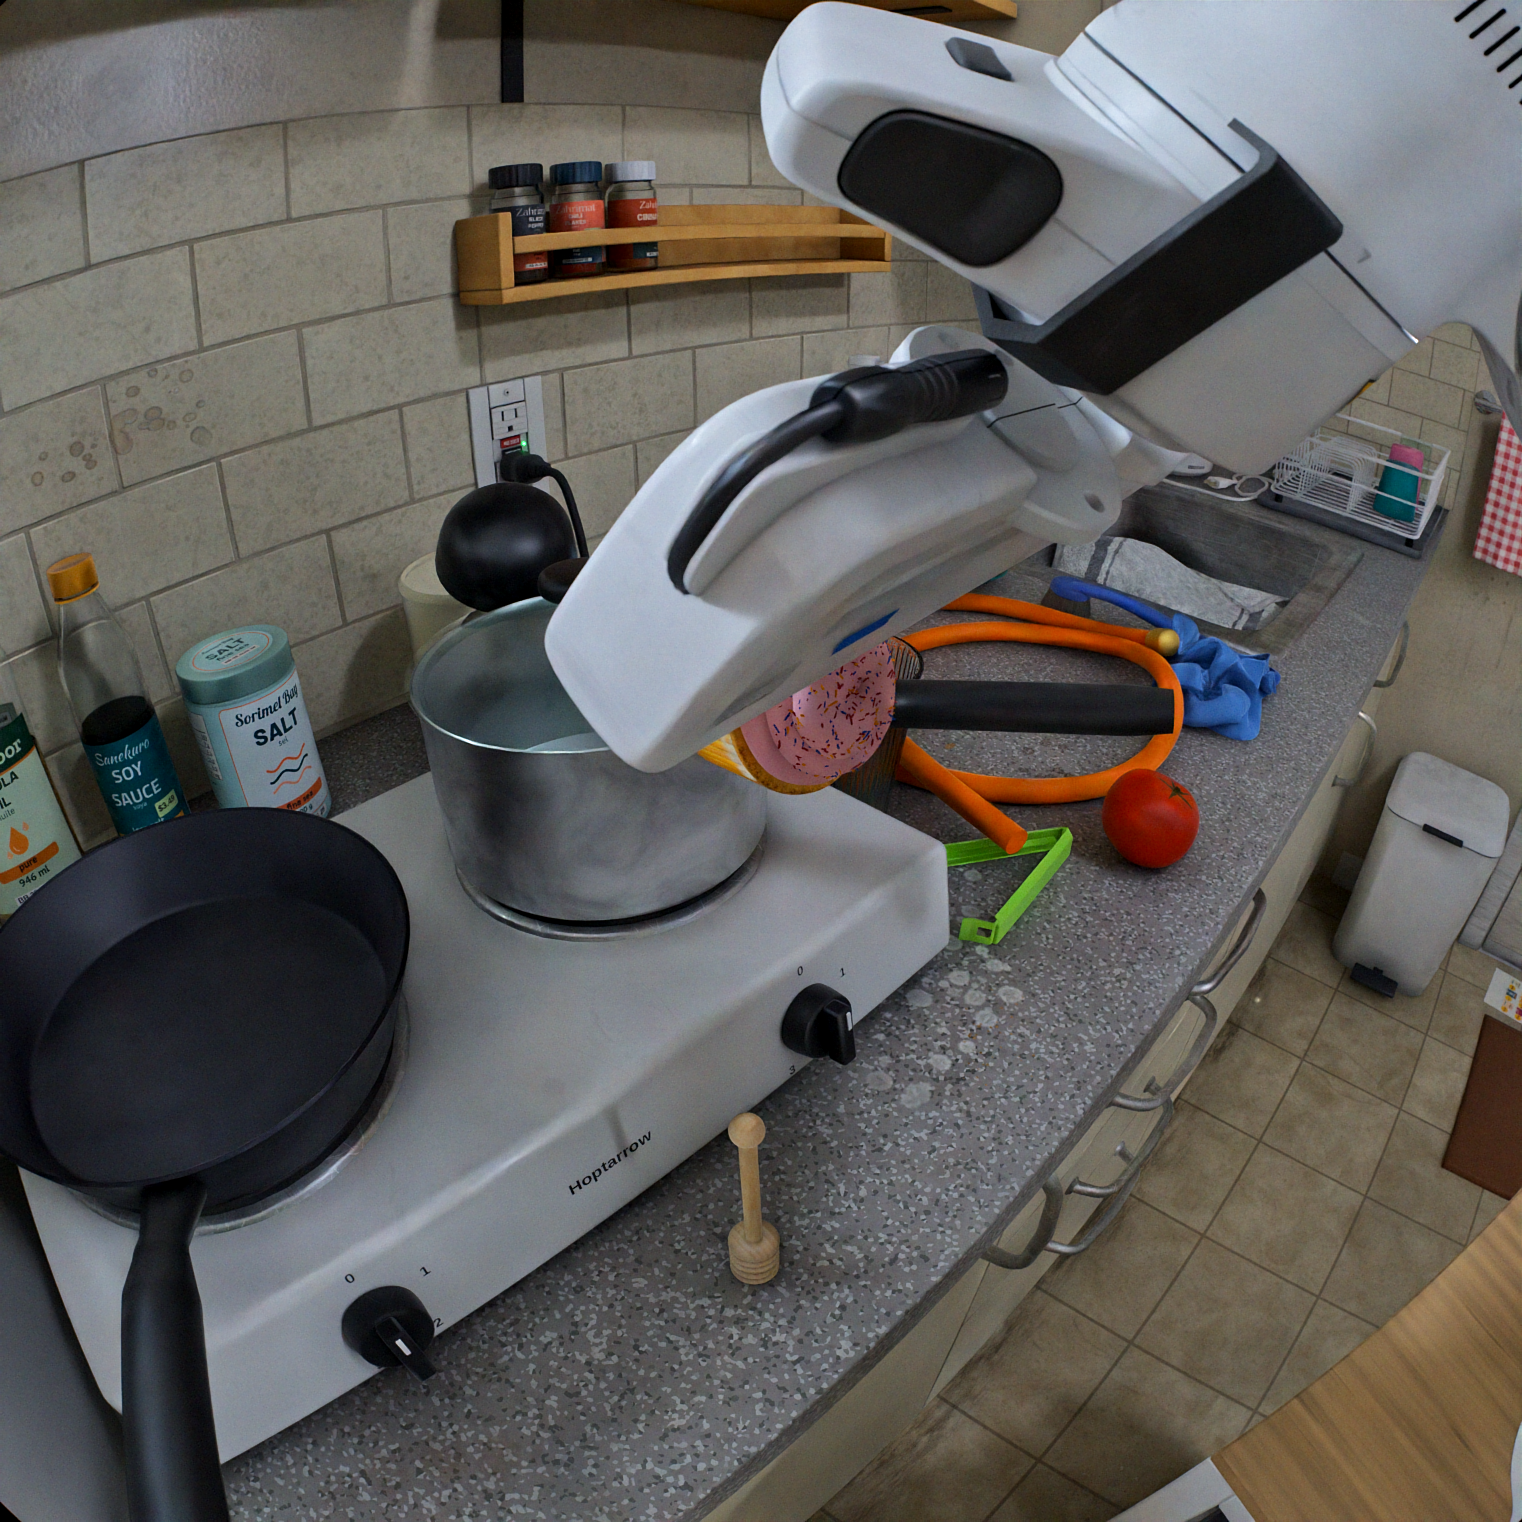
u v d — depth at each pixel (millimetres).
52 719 528
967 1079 435
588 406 781
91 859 368
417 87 537
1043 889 556
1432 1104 1342
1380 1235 1137
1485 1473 268
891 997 484
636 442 838
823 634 168
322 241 545
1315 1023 1552
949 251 131
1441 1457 288
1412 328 122
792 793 283
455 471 713
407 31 505
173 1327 176
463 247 616
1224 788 644
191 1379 164
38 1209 257
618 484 842
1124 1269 1172
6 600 473
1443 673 1556
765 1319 328
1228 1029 1564
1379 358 130
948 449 159
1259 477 1424
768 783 275
